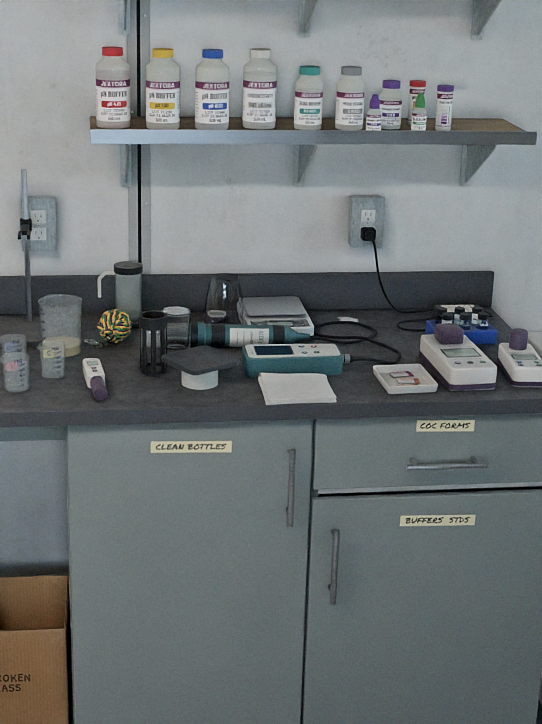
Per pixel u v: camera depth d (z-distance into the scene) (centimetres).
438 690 282.0
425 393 259.6
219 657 271.6
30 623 309.7
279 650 273.0
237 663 272.7
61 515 321.5
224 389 258.7
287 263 306.9
